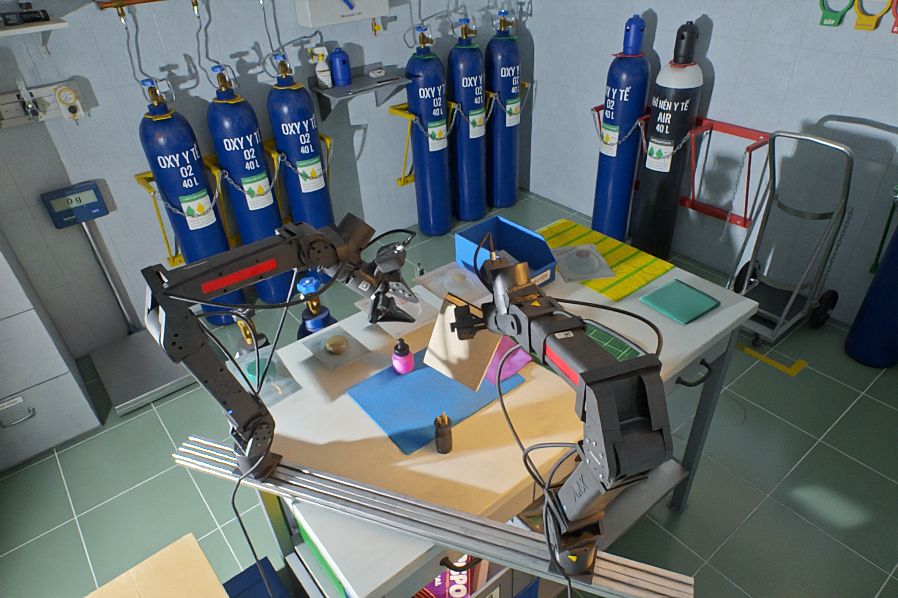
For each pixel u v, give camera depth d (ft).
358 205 11.846
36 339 7.221
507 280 2.956
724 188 10.203
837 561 6.216
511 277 2.952
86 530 6.941
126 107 8.513
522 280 2.965
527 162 13.842
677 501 6.734
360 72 10.557
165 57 8.550
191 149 8.537
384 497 3.509
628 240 12.012
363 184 11.701
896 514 6.638
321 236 3.197
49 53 7.689
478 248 3.196
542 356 2.598
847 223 8.868
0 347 7.006
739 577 6.122
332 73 10.037
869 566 6.156
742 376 8.587
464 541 3.228
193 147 8.574
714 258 10.917
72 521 7.053
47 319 8.156
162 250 9.745
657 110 9.633
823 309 9.030
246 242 9.936
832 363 8.728
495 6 11.847
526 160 13.841
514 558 3.133
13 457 7.671
